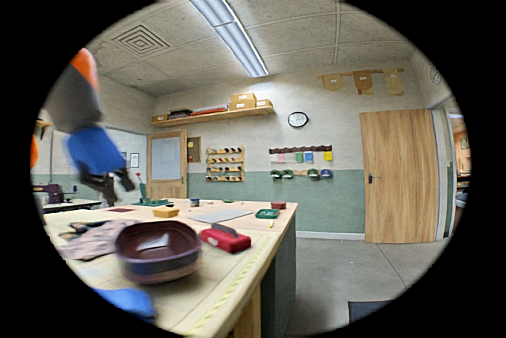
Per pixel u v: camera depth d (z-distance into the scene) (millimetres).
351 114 2502
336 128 2560
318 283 1439
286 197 2736
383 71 2324
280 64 2598
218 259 452
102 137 341
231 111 2756
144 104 3419
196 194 3230
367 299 1134
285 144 2778
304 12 1577
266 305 674
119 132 3964
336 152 2547
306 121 2659
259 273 408
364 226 2381
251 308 545
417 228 2040
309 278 1529
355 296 1200
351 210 2447
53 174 1987
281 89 2836
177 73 2760
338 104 2562
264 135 2888
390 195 2180
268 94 2899
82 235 573
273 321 659
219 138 3137
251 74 2764
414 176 2094
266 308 673
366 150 2302
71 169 2215
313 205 2610
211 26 1711
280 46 2171
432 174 2020
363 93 2420
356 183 2446
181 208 1232
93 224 611
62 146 2107
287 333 879
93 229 567
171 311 250
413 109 2118
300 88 2743
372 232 2223
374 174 2257
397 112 2185
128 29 1657
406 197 2114
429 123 2047
